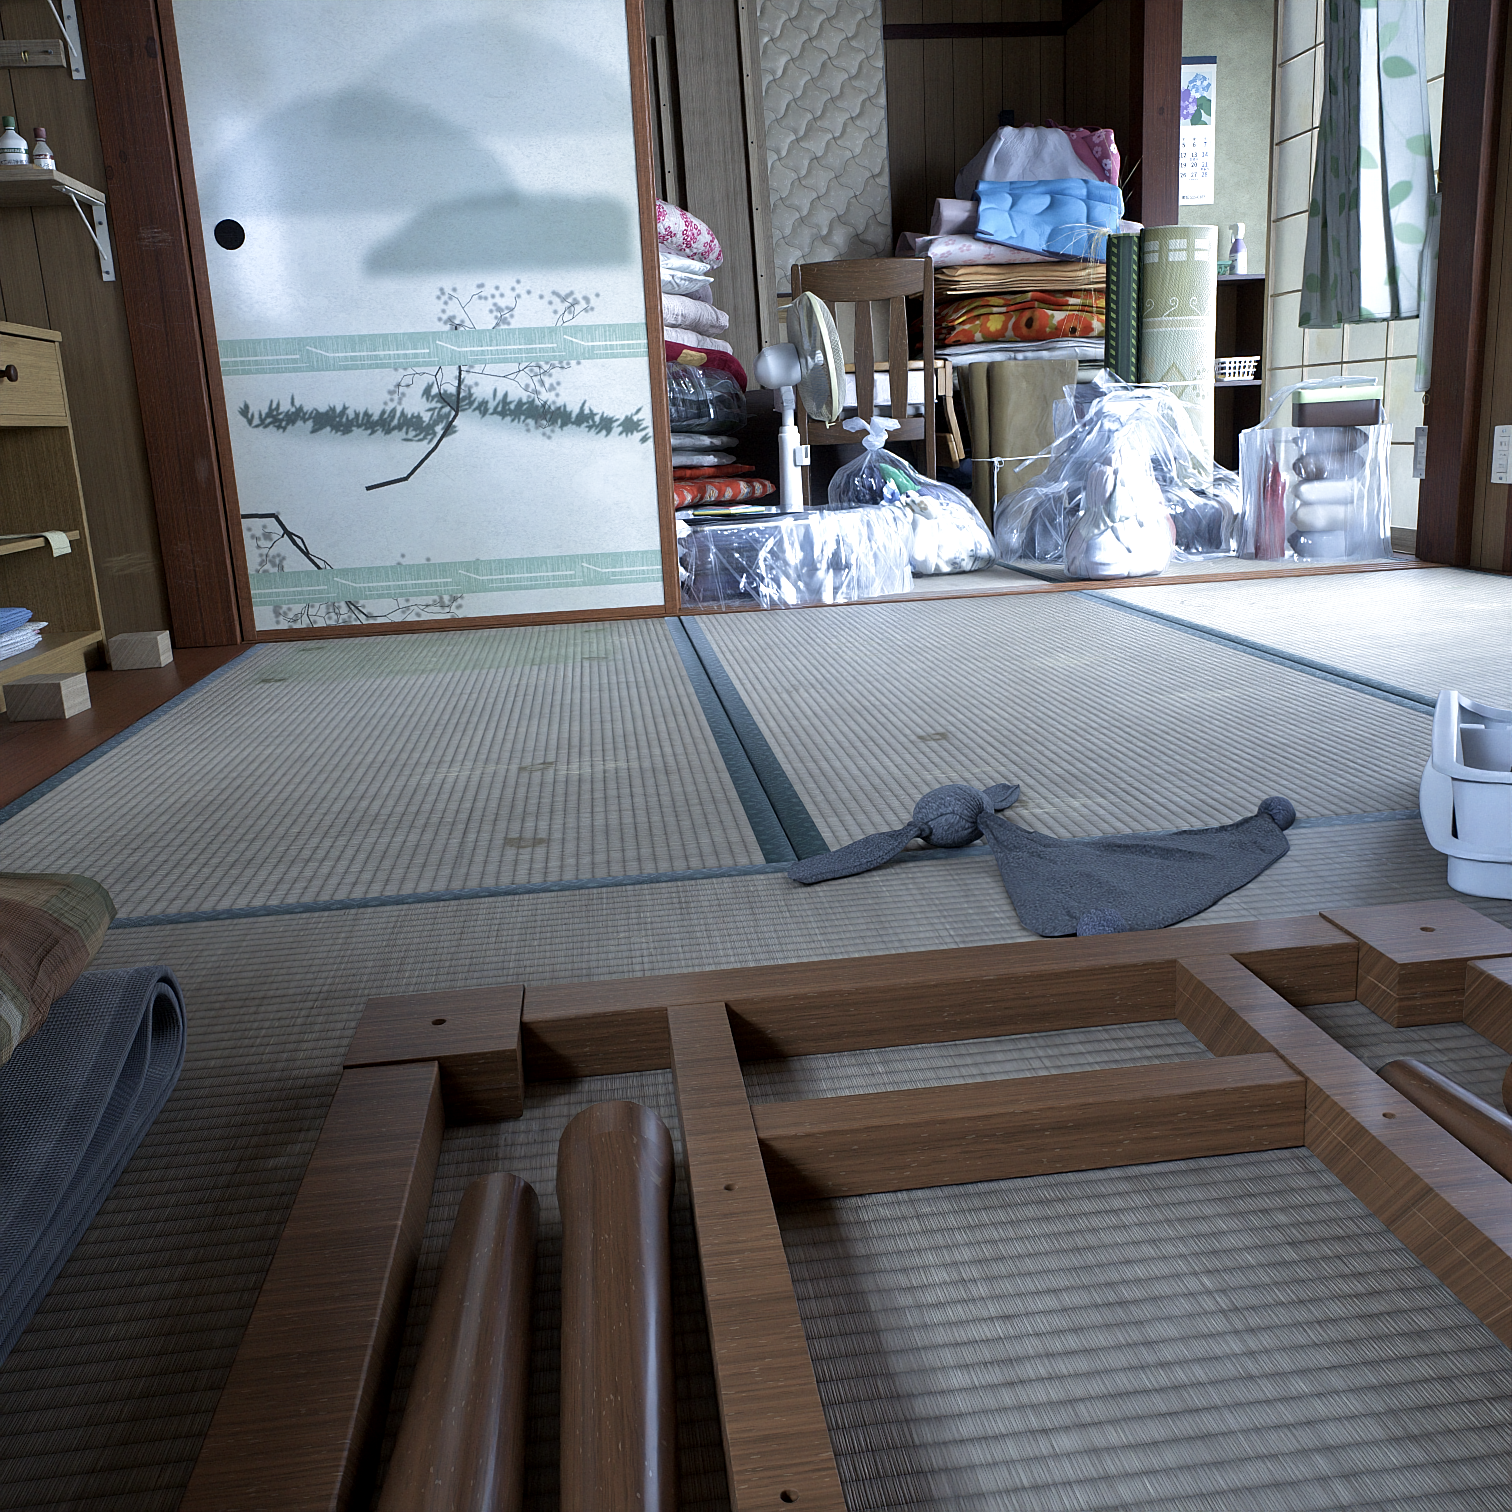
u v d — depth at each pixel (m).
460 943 1.129
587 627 2.901
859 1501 0.527
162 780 1.740
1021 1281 0.655
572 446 2.910
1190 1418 0.562
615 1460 0.496
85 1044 0.815
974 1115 0.728
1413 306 3.195
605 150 2.788
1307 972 0.927
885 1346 0.614
